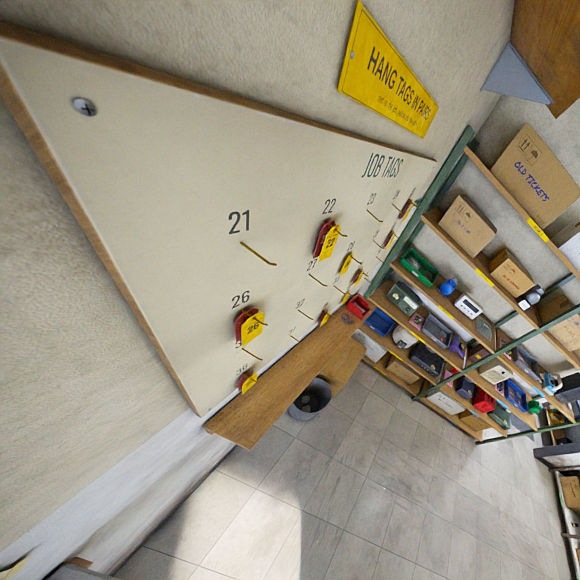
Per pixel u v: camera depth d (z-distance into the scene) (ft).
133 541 2.544
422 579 4.891
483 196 4.209
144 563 3.019
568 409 5.899
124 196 0.466
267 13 0.510
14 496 0.801
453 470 6.985
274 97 0.644
